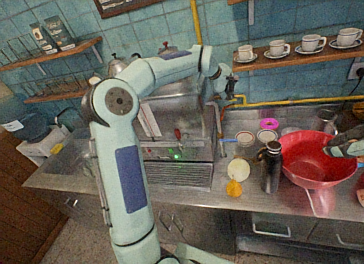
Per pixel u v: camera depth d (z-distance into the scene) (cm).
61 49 101.8
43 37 92.5
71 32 107.2
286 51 72.9
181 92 73.0
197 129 83.7
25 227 164.0
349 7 73.2
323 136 79.9
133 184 35.9
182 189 92.0
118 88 34.7
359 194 68.1
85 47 93.8
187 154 97.9
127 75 38.2
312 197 74.6
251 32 87.2
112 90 33.9
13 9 105.1
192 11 82.8
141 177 37.4
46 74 134.5
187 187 89.8
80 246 175.9
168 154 101.6
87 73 125.7
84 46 93.2
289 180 82.5
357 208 67.9
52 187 117.2
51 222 186.3
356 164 65.4
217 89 69.3
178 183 92.7
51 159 141.6
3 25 113.8
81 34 106.8
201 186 90.7
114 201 35.2
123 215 35.3
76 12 98.6
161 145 97.3
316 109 104.8
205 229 105.7
